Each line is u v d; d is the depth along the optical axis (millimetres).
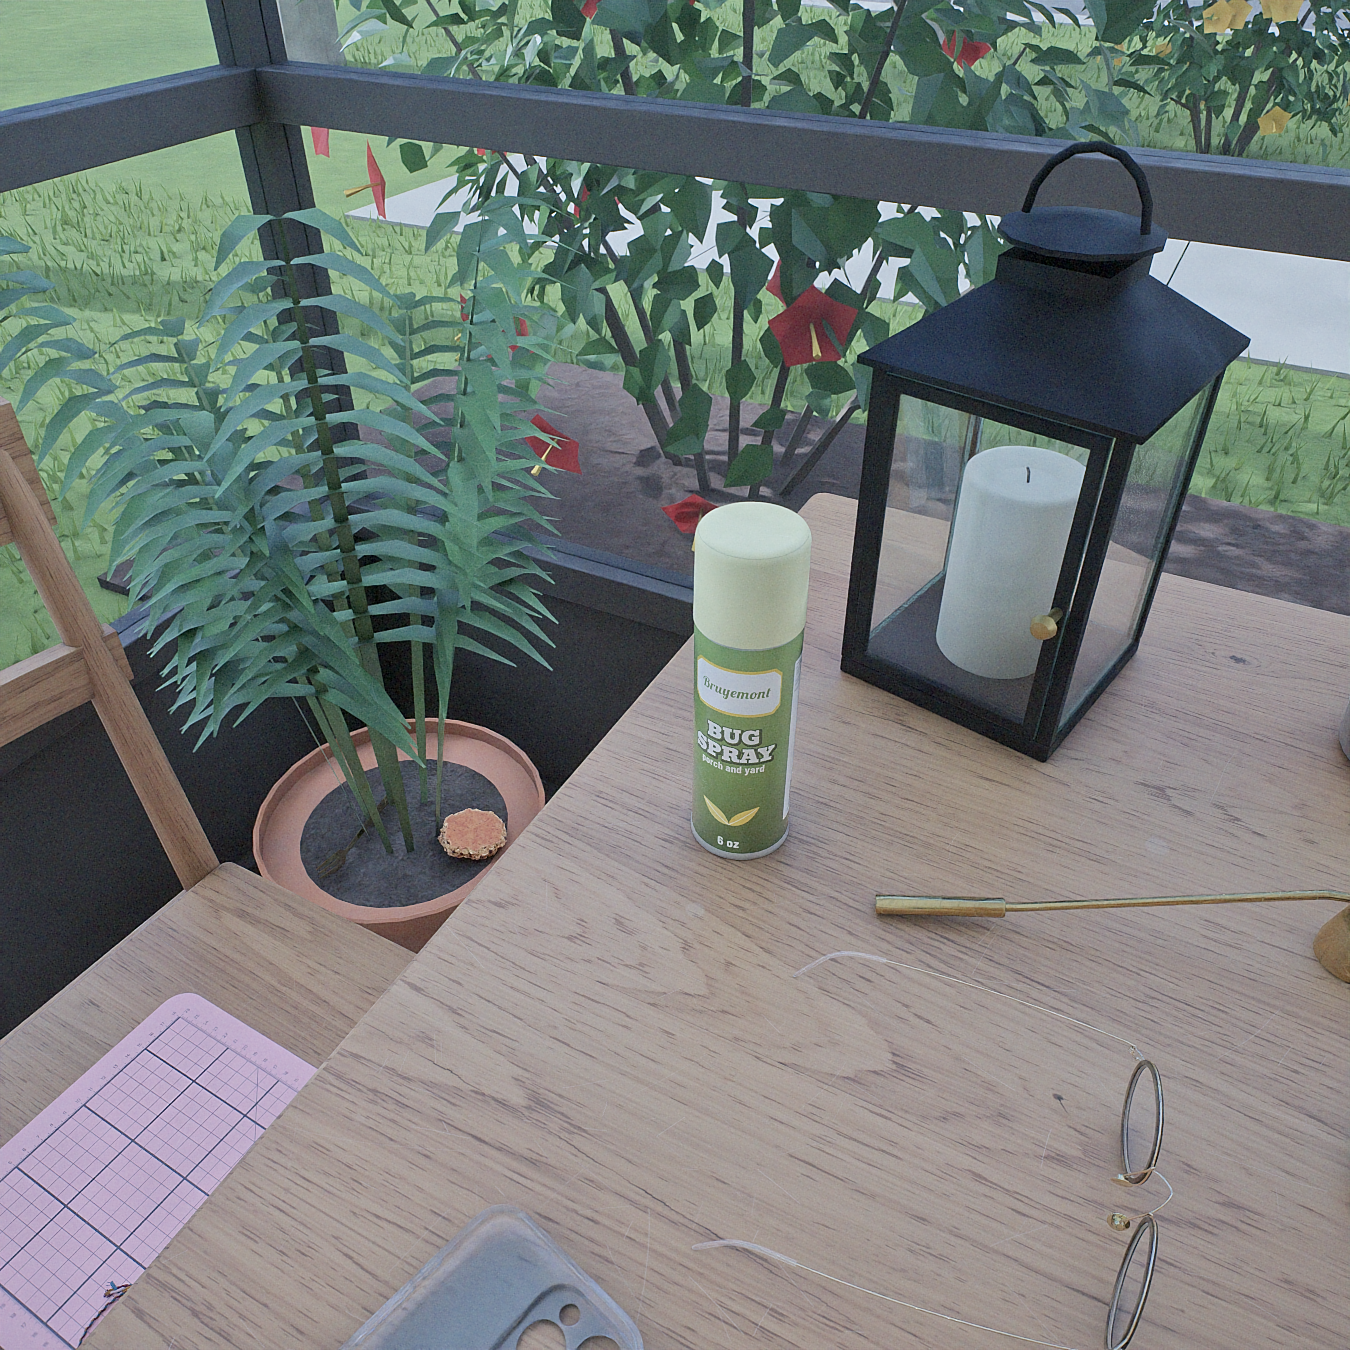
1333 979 505
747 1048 478
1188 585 763
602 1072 470
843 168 906
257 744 1445
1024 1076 467
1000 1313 394
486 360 1008
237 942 860
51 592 768
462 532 896
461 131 1053
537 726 1535
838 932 528
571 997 499
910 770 617
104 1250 673
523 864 563
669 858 566
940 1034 484
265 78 1125
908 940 524
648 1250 411
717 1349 385
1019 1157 439
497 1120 453
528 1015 492
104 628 810
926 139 866
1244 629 722
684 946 522
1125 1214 421
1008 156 844
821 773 615
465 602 900
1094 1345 385
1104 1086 464
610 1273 405
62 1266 665
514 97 1009
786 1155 440
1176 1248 411
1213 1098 459
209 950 854
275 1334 389
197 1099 752
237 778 1429
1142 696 667
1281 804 595
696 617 494
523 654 1465
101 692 814
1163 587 761
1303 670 687
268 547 821
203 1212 423
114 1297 649
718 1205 425
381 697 939
